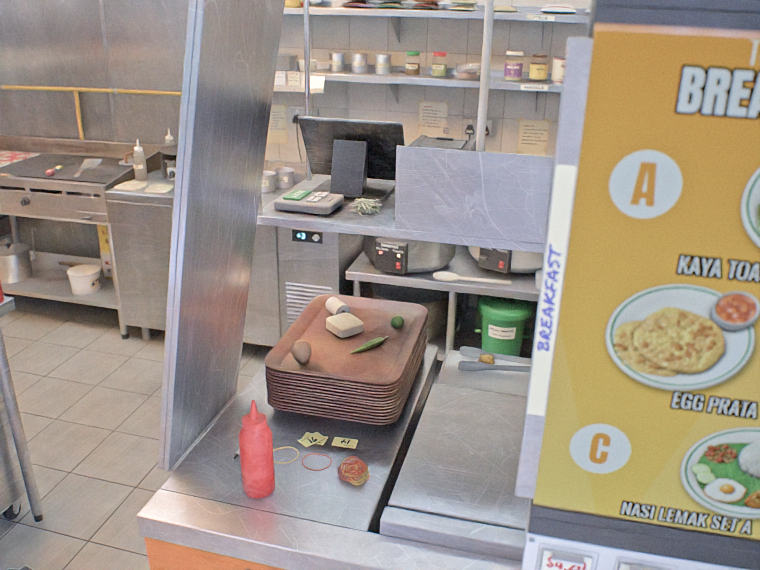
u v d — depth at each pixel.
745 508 0.791
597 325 0.754
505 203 1.313
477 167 1.301
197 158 1.076
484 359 1.700
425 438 1.378
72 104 3.970
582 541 0.857
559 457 0.828
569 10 2.918
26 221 4.372
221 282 1.317
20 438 2.246
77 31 3.790
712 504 0.800
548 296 0.751
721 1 0.604
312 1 3.298
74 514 2.427
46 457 2.727
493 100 3.369
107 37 3.759
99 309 4.043
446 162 1.313
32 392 3.175
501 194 1.309
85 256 4.353
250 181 1.318
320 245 3.131
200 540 1.181
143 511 1.208
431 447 1.350
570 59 0.657
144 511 1.208
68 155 4.004
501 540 1.121
